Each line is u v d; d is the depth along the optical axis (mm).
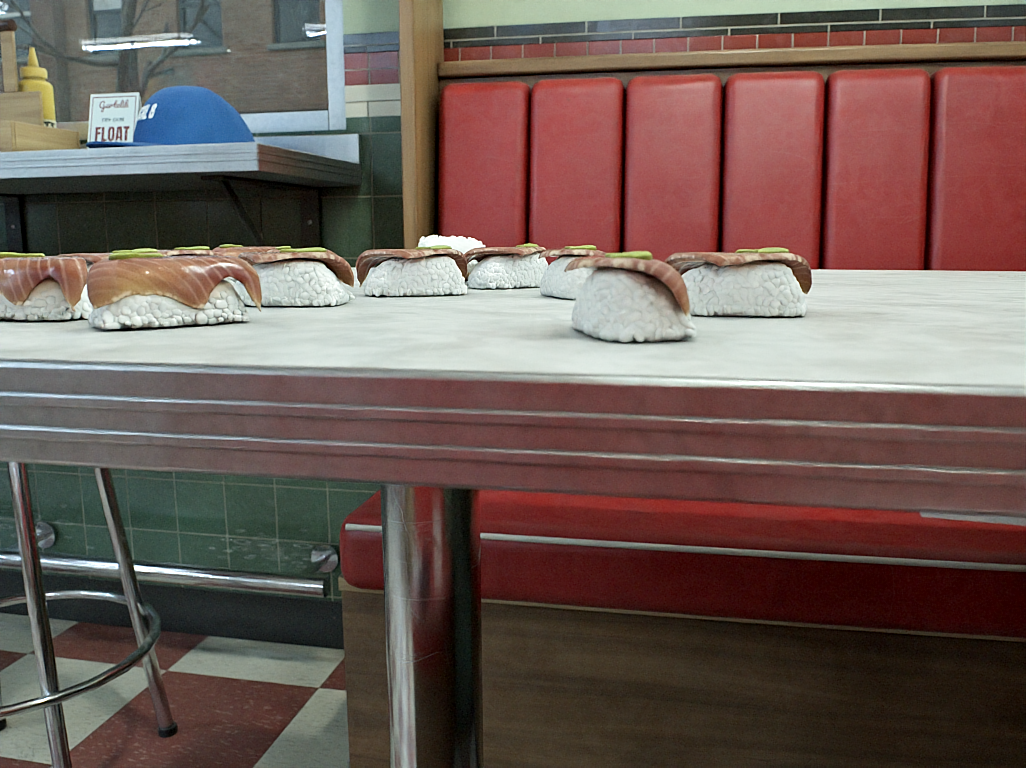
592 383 217
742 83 1267
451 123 1356
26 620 1799
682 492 217
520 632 1032
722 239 1297
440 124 1364
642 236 1309
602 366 229
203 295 335
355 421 231
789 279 358
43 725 1407
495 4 1426
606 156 1312
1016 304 429
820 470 208
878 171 1237
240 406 236
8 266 362
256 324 342
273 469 238
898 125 1227
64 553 1613
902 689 953
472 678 611
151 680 1353
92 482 1732
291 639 1698
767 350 259
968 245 1220
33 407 250
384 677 1079
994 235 1212
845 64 1291
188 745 1356
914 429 202
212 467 242
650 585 963
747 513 1034
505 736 1059
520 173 1343
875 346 267
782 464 209
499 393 222
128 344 281
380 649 1074
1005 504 202
